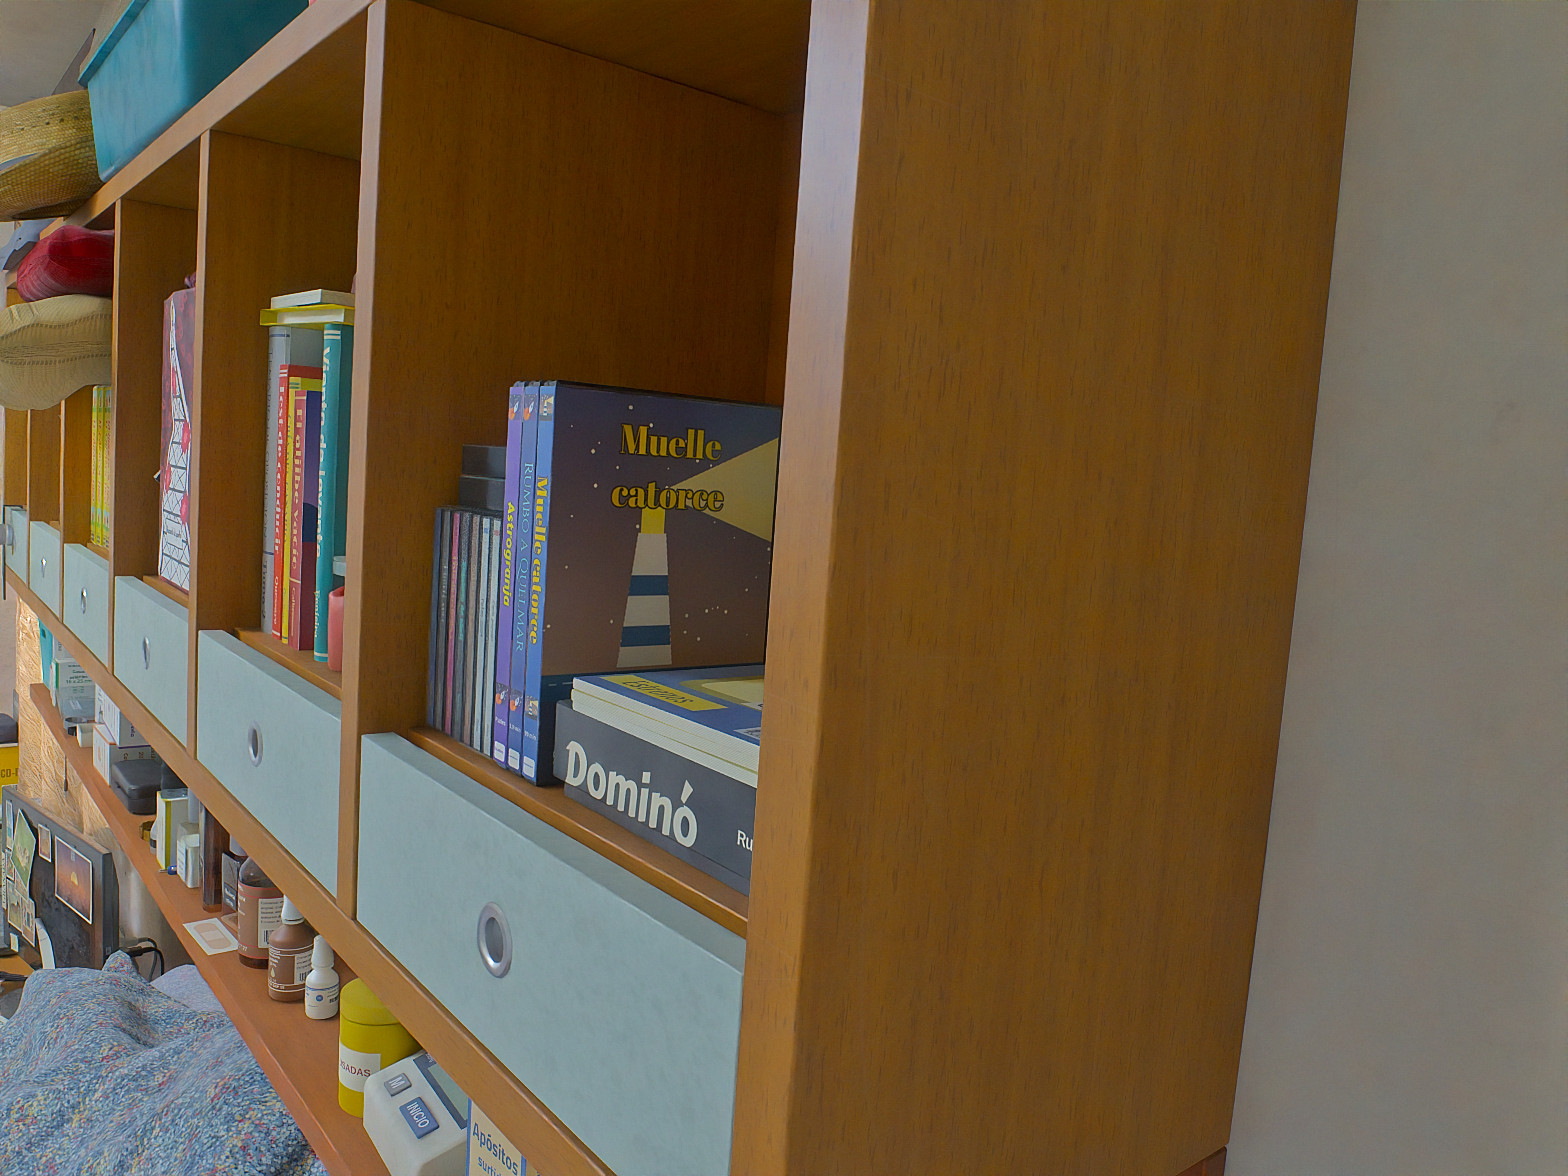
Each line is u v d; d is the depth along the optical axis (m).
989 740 0.378
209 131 0.873
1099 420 0.394
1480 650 0.441
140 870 1.302
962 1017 0.387
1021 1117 0.416
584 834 0.491
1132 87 0.384
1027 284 0.363
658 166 0.699
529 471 0.545
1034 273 0.364
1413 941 0.460
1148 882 0.450
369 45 0.604
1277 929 0.505
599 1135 0.431
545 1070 0.464
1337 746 0.484
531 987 0.472
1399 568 0.464
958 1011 0.385
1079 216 0.375
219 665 0.859
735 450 0.593
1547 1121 0.422
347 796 0.637
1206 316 0.428
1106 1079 0.449
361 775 0.624
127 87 1.056
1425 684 0.457
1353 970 0.479
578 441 0.536
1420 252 0.456
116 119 1.109
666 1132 0.396
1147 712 0.434
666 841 0.466
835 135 0.321
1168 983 0.469
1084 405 0.388
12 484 2.061
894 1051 0.367
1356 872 0.478
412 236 0.611
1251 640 0.477
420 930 0.562
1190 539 0.439
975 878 0.382
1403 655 0.463
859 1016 0.355
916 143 0.326
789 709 0.339
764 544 0.612
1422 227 0.455
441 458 0.636
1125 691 0.423
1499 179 0.433
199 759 0.912
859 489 0.328
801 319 0.333
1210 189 0.420
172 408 1.128
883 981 0.360
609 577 0.555
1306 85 0.454
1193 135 0.409
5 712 2.869
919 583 0.348
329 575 0.808
